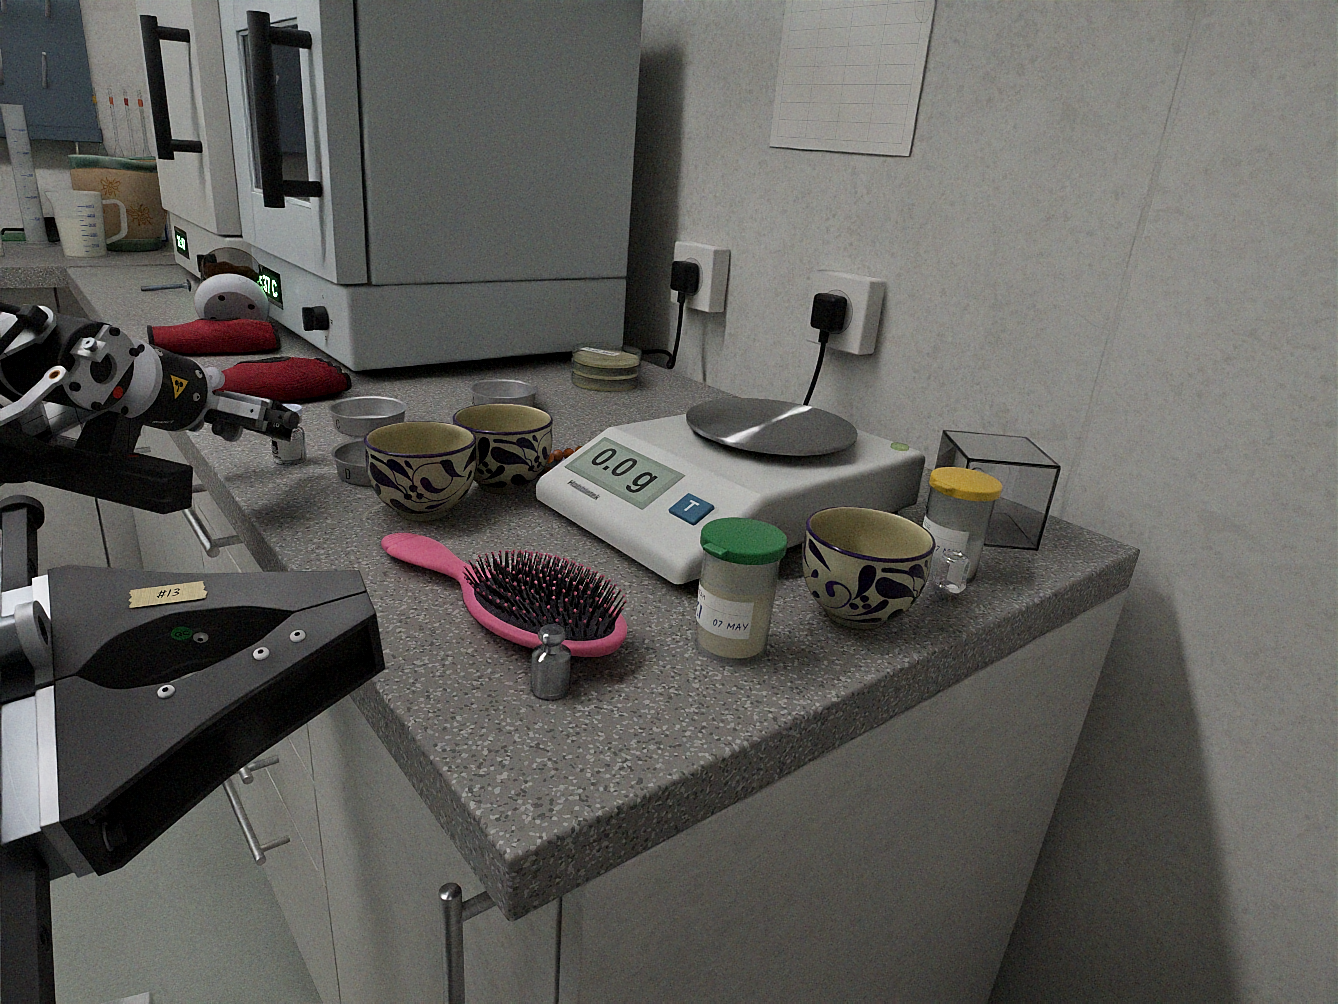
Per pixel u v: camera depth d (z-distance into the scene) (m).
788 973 0.580
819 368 0.983
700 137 1.127
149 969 1.254
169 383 0.570
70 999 1.199
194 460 0.803
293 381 0.907
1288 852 0.724
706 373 1.208
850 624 0.560
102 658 0.217
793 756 0.477
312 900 0.983
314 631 0.227
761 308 1.099
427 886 0.600
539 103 1.022
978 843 0.732
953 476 0.628
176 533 1.311
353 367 0.996
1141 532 0.774
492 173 1.016
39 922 0.174
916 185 0.889
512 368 1.132
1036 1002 0.963
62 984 1.219
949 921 0.760
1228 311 0.685
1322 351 0.640
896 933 0.685
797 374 1.072
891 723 0.540
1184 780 0.785
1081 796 0.871
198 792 0.213
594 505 0.648
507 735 0.434
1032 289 0.812
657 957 0.463
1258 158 0.649
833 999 0.650
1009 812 0.756
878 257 0.943
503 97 0.991
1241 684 0.731
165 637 0.230
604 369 1.083
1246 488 0.700
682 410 1.010
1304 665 0.689
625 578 0.604
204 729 0.222
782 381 1.095
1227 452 0.706
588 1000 0.435
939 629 0.571
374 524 0.653
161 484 0.541
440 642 0.509
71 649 0.214
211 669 0.214
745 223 1.093
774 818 0.489
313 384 0.919
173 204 1.501
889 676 0.516
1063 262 0.784
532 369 1.135
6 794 0.186
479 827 0.379
